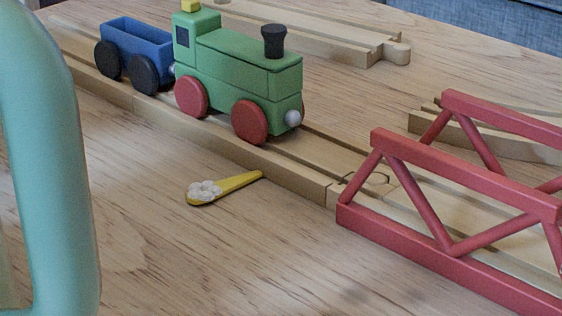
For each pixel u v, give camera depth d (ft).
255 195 1.453
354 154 1.507
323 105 1.735
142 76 1.686
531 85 1.806
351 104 1.738
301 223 1.381
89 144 1.609
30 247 0.803
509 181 1.129
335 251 1.316
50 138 0.737
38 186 0.758
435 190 1.385
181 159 1.558
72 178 0.768
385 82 1.824
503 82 1.820
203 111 1.596
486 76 1.846
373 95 1.772
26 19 0.718
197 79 1.599
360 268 1.279
